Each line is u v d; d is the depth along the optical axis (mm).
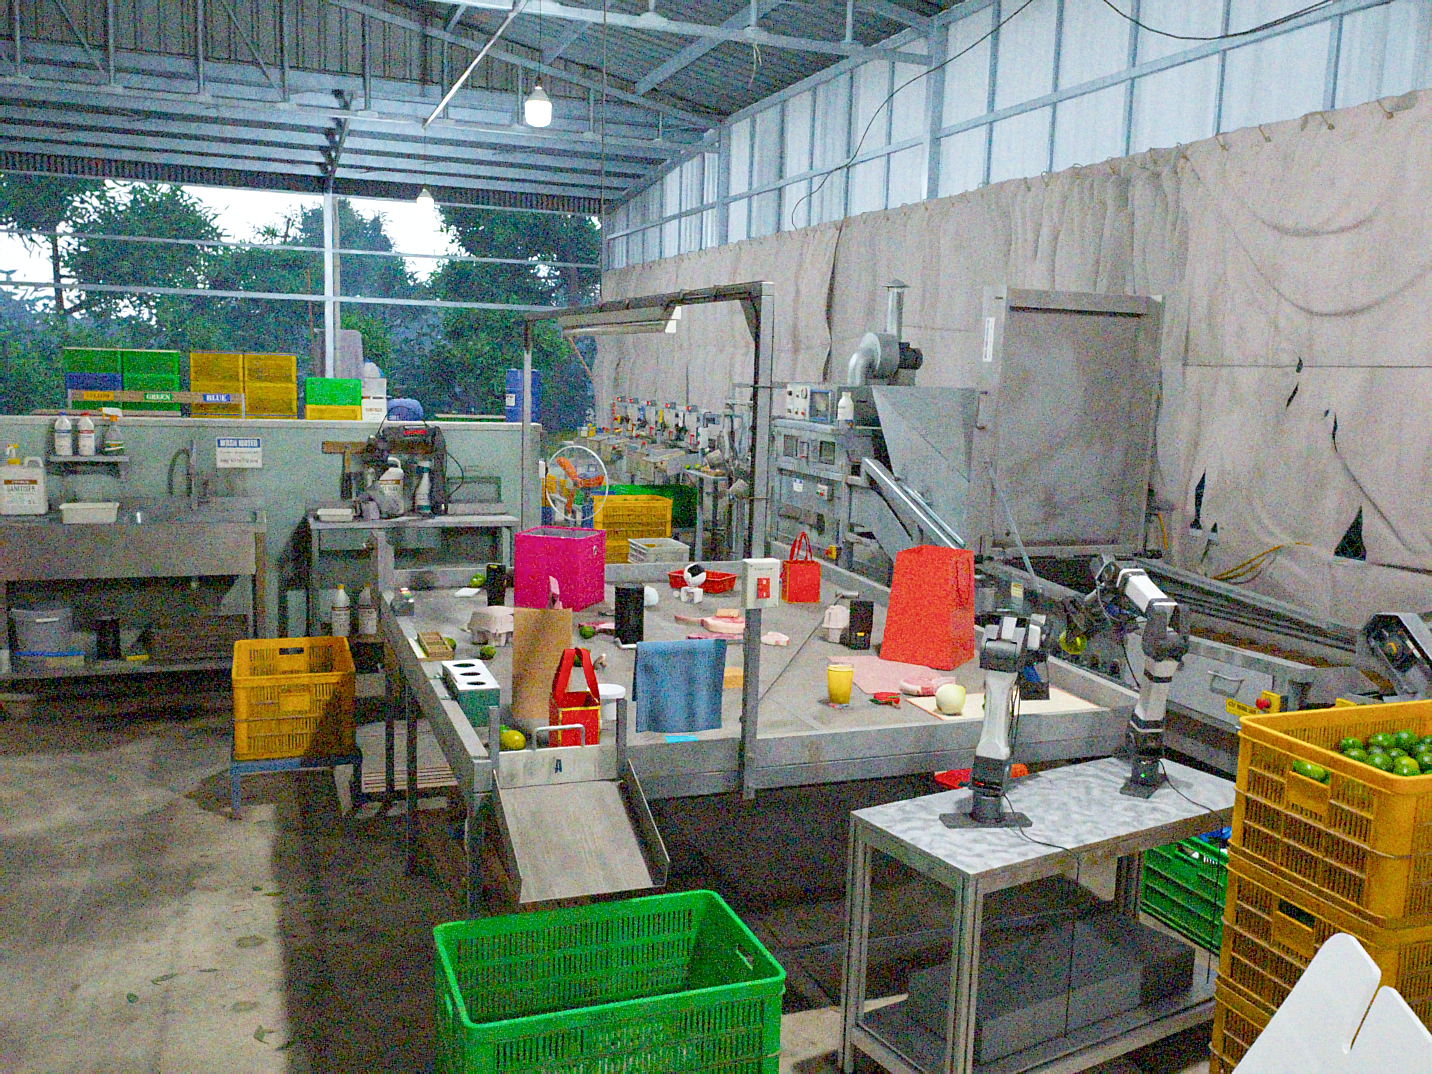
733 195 13041
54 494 5886
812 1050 3012
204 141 14496
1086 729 3240
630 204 16756
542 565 4659
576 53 12301
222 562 5683
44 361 20877
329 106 12611
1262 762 2579
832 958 3486
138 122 13491
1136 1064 2997
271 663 4925
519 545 4672
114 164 15547
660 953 2678
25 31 10969
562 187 16802
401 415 18492
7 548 5367
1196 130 6748
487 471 6595
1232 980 2670
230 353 15010
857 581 5187
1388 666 3777
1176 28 6877
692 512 10215
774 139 12133
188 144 14442
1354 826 2366
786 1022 3137
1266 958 2579
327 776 4847
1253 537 6191
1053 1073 2725
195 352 14885
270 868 3968
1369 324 5545
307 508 6285
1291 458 5916
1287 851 2523
